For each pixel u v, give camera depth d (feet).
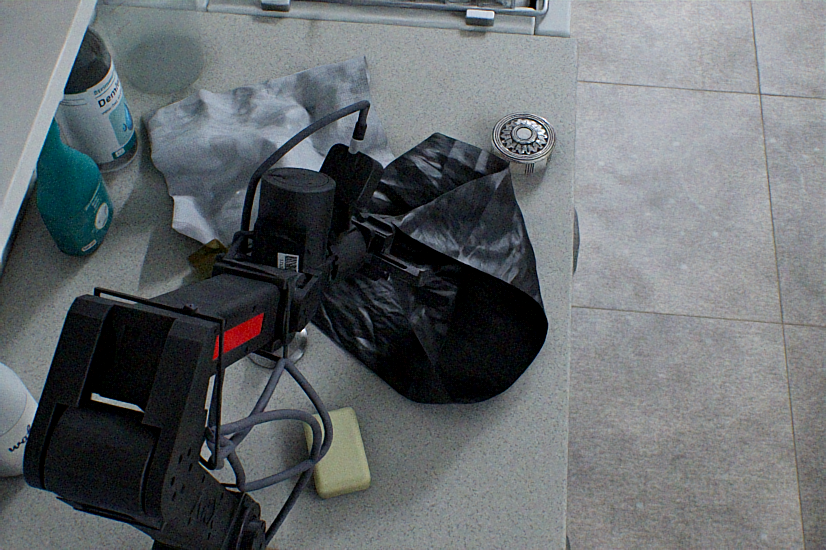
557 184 4.004
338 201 3.130
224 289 2.507
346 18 4.477
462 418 3.482
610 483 6.456
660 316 7.093
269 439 3.437
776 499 6.409
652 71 8.285
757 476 6.488
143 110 4.185
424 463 3.396
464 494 3.341
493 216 3.633
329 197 2.926
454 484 3.359
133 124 3.978
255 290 2.567
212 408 2.662
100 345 2.127
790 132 7.964
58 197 3.548
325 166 3.122
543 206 3.948
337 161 3.113
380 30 4.431
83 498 2.016
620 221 7.509
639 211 7.558
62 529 3.270
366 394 3.526
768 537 6.282
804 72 8.292
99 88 3.663
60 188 3.534
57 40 2.058
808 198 7.632
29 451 2.005
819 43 8.462
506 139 4.002
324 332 3.652
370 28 4.437
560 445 3.433
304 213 2.888
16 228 3.883
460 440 3.440
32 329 3.649
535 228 3.894
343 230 3.175
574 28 8.531
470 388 3.516
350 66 4.156
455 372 3.568
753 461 6.540
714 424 6.672
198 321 2.078
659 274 7.272
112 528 3.273
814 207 7.589
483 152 3.919
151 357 2.091
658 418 6.691
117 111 3.810
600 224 7.494
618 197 7.623
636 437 6.620
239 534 2.769
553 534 3.274
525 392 3.534
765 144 7.903
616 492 6.425
